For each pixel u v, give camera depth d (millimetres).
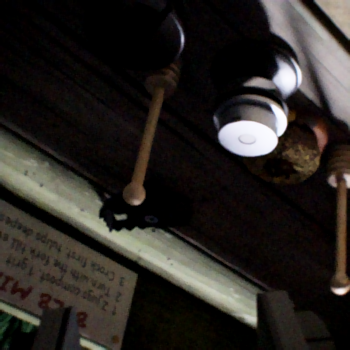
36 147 495
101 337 595
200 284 666
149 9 345
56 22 372
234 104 338
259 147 348
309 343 125
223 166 466
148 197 479
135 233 589
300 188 472
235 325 744
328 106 387
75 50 386
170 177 492
